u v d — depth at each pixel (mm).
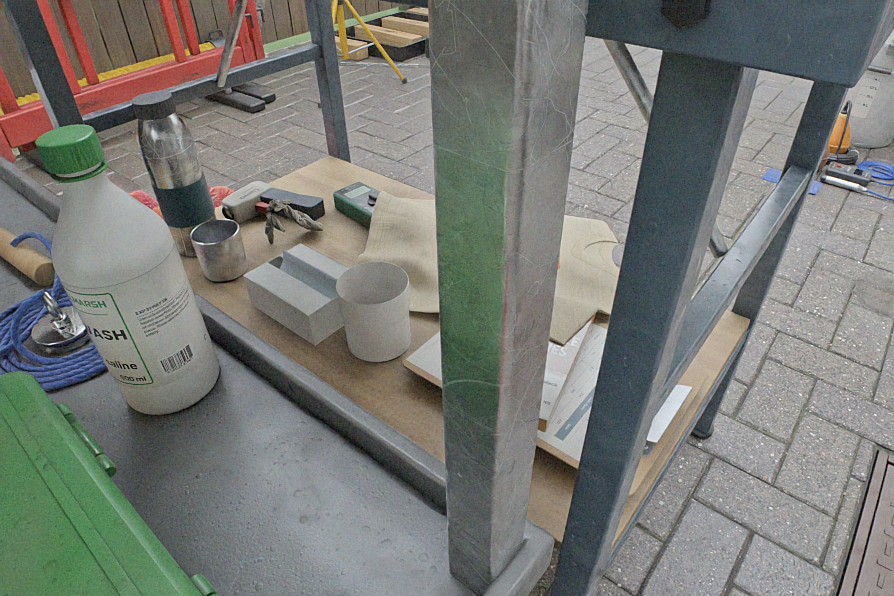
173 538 325
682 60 238
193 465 364
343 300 715
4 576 217
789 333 1206
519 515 268
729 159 268
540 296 183
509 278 164
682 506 898
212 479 356
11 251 524
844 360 1138
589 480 426
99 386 418
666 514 886
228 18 2622
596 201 1647
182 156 867
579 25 137
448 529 280
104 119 857
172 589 214
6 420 277
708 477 937
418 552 318
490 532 252
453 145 151
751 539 853
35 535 230
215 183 1768
